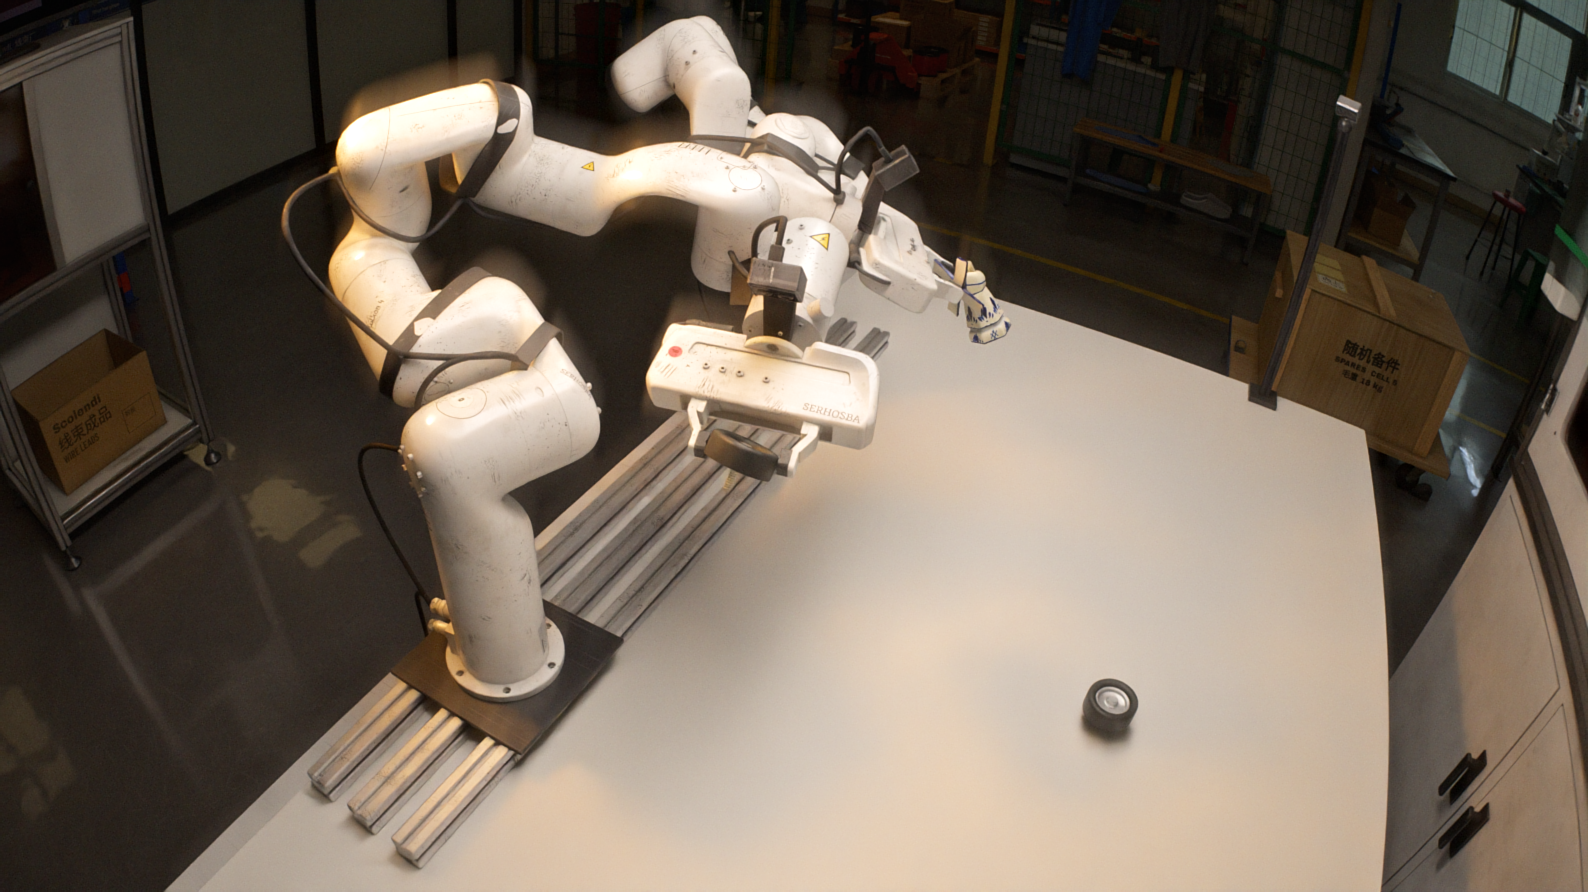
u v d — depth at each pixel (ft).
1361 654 3.278
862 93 19.109
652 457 3.980
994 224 13.110
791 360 2.622
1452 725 3.771
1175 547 3.826
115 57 5.085
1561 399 3.359
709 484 3.971
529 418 2.423
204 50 11.471
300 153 14.300
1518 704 3.078
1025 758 2.899
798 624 3.369
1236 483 4.251
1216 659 3.275
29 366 6.424
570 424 2.498
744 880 2.494
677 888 2.455
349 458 7.689
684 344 2.658
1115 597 3.555
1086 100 14.338
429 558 6.769
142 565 6.301
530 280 10.650
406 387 2.447
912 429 4.442
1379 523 7.815
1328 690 3.120
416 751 2.663
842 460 4.204
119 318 7.295
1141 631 3.400
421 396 2.433
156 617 5.882
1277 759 2.854
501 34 17.803
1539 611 3.170
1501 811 2.827
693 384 2.580
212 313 9.787
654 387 2.594
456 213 12.333
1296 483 4.286
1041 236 12.915
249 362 8.905
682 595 3.452
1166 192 13.834
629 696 3.040
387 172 2.502
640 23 17.128
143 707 5.184
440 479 2.301
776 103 17.826
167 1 10.365
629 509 3.812
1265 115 12.978
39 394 6.401
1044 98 14.694
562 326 9.777
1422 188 20.982
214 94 12.045
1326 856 2.480
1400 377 7.718
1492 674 3.495
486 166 2.703
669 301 10.366
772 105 16.937
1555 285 3.343
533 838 2.547
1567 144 13.636
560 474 7.722
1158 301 11.483
